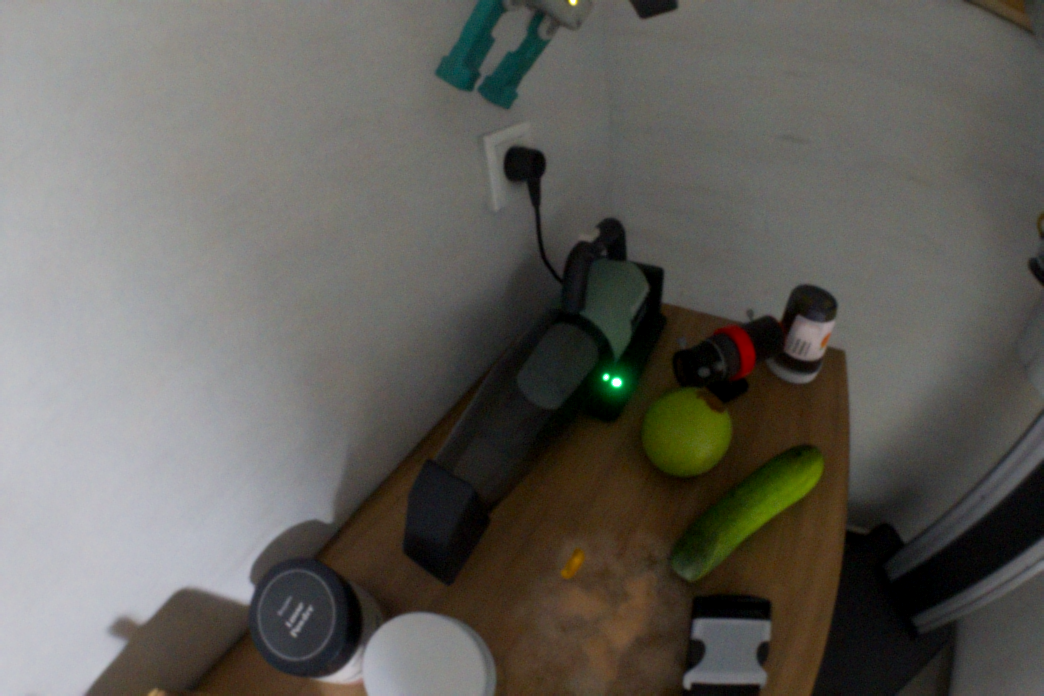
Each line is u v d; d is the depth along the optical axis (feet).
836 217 1.571
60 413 0.295
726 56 1.438
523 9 1.125
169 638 0.435
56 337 0.289
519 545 0.944
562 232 1.813
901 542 1.870
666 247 2.241
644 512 0.985
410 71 0.854
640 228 2.263
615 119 1.939
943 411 1.614
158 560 0.467
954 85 0.840
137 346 0.452
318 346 0.853
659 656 0.657
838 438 1.045
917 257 1.380
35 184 0.202
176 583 0.499
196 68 0.413
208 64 0.431
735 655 0.558
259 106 0.562
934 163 1.103
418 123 0.939
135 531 0.426
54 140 0.213
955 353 1.428
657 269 1.479
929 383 1.618
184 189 0.482
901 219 1.352
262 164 0.614
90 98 0.250
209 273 0.573
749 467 1.041
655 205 2.123
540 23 0.722
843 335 1.867
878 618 1.504
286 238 0.714
